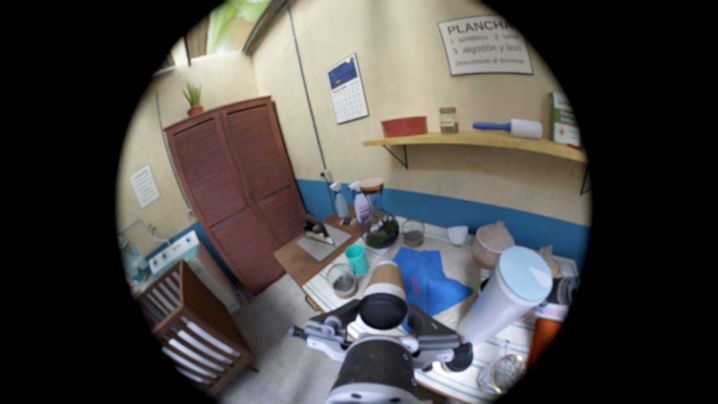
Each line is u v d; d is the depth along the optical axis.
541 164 0.290
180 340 0.327
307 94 0.916
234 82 1.198
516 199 0.409
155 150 0.739
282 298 1.415
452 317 0.328
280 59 0.920
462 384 0.160
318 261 0.692
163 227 0.920
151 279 0.637
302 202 1.840
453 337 0.098
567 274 0.198
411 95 0.532
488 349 0.204
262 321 1.160
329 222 0.990
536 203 0.346
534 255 0.144
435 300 0.394
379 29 0.426
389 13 0.351
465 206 0.591
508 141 0.248
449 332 0.105
